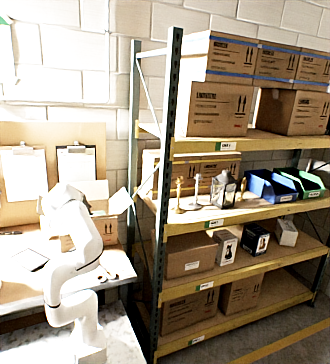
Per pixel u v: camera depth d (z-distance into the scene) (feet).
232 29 5.876
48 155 5.064
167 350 5.774
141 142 5.904
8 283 3.829
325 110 5.673
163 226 4.536
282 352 6.405
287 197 5.940
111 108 5.386
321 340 6.803
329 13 6.832
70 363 3.304
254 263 6.235
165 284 5.360
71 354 3.395
